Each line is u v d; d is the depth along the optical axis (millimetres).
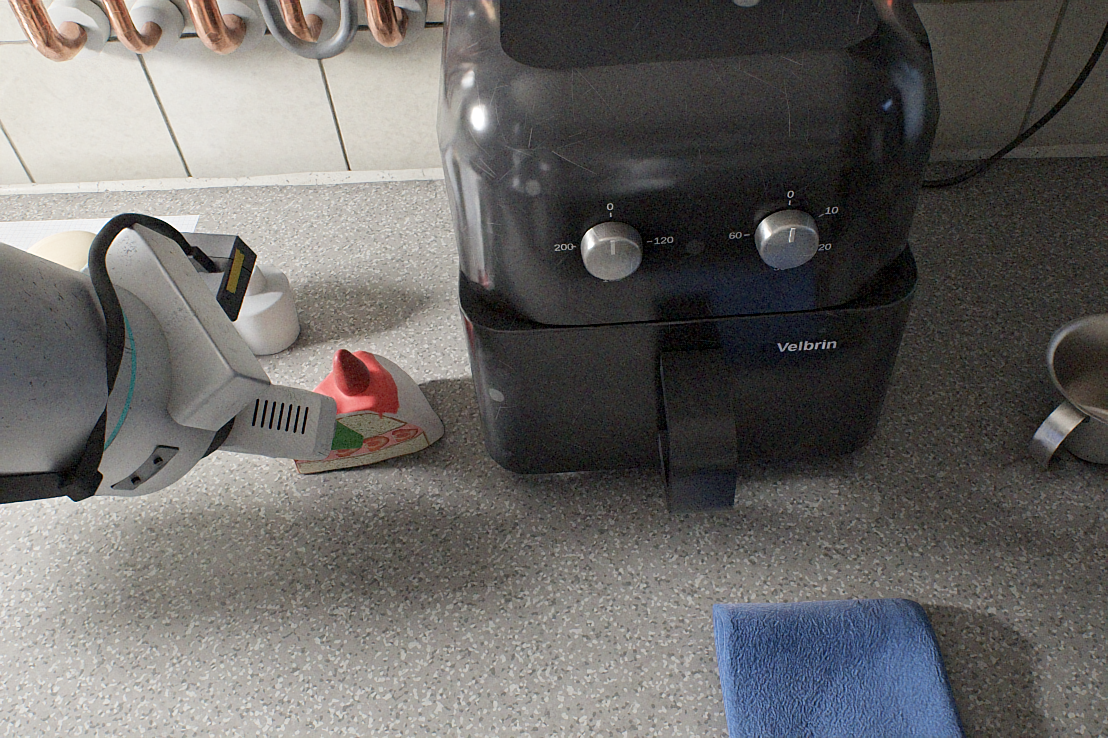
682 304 568
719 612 612
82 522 717
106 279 424
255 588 674
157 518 715
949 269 827
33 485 414
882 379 633
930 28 825
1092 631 621
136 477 468
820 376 620
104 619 666
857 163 504
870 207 526
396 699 619
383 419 697
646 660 626
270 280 788
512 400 628
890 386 753
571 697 613
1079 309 791
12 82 878
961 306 800
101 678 639
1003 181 893
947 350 772
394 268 867
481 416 670
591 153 498
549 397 626
